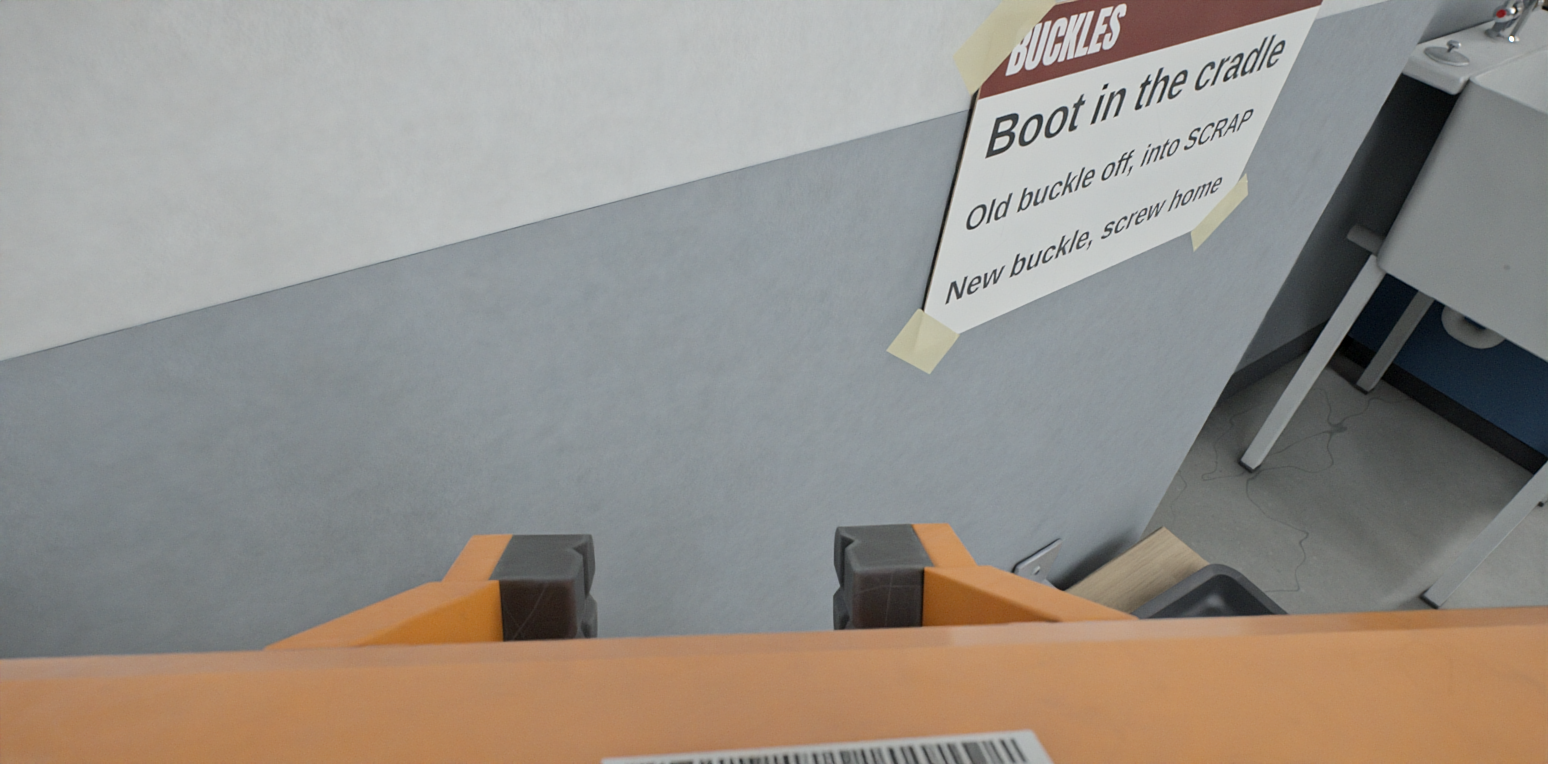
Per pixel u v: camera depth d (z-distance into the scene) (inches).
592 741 2.35
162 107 6.12
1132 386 19.87
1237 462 81.70
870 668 2.69
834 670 2.67
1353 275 88.84
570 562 4.37
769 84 9.07
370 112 6.94
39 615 7.72
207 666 2.71
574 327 9.38
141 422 7.27
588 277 9.10
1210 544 74.32
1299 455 83.34
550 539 4.64
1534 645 2.82
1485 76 60.59
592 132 8.19
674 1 7.91
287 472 8.35
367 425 8.57
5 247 6.05
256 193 6.79
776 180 9.86
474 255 8.18
